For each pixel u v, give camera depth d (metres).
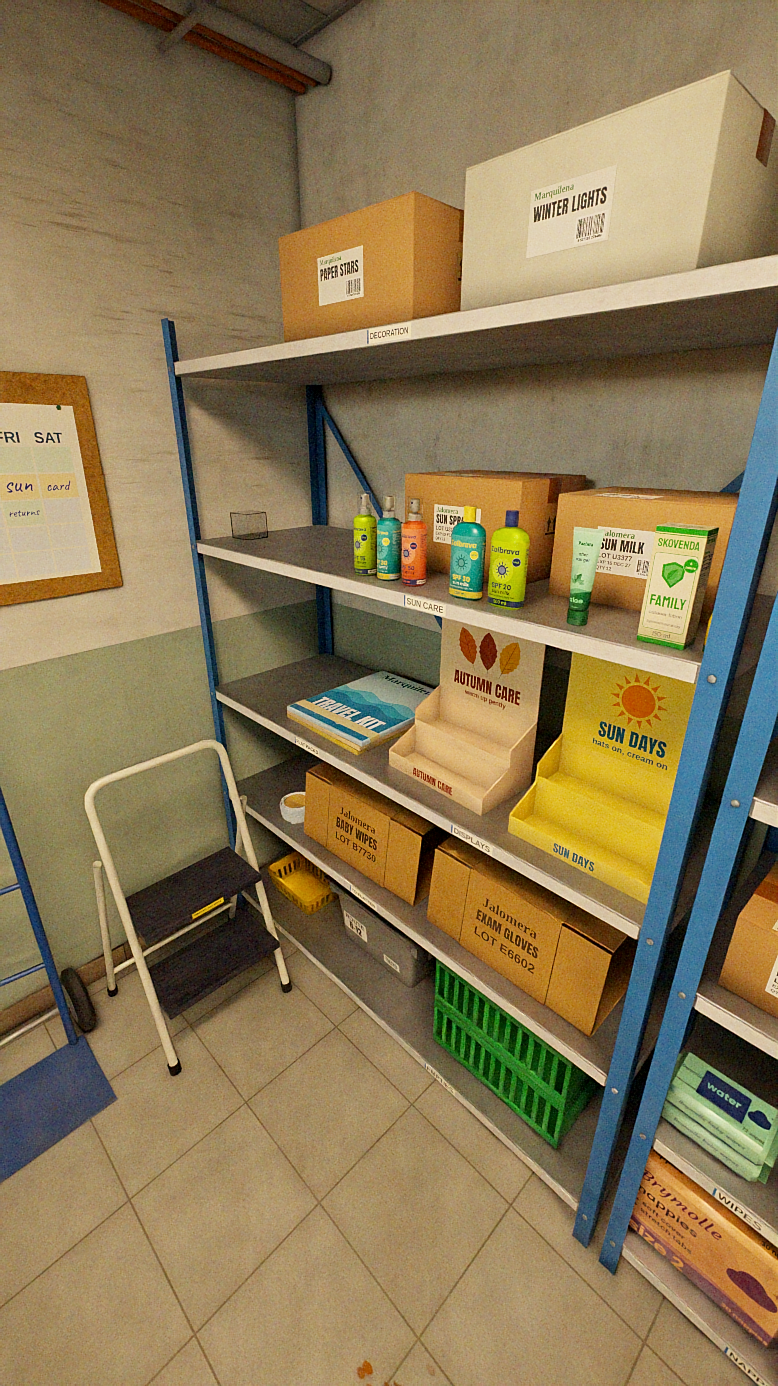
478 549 1.087
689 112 0.702
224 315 1.707
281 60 1.477
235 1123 1.609
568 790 1.216
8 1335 1.231
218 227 1.629
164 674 1.894
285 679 2.029
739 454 1.148
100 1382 1.169
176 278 1.592
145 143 1.457
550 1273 1.320
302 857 2.349
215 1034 1.848
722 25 0.995
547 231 0.854
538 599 1.135
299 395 1.948
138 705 1.862
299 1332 1.234
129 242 1.493
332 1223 1.404
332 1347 1.213
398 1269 1.327
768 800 0.809
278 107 1.649
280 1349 1.211
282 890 2.257
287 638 2.198
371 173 1.563
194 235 1.592
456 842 1.480
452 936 1.474
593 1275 1.316
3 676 1.572
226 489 1.863
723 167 0.717
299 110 1.674
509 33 1.231
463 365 1.369
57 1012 1.805
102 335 1.509
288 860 2.310
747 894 1.175
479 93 1.308
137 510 1.692
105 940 1.788
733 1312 1.150
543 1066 1.382
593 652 0.925
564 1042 1.228
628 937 1.484
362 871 1.696
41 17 1.264
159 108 1.457
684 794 0.882
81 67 1.333
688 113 0.703
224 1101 1.662
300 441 2.000
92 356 1.507
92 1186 1.475
